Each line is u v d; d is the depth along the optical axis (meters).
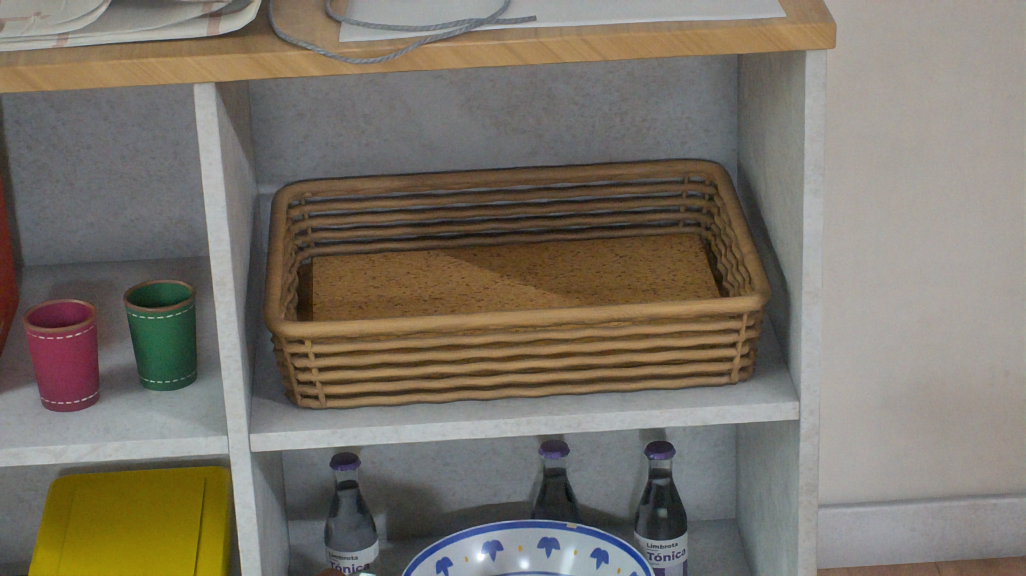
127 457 2.115
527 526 2.454
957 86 2.455
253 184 2.366
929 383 2.600
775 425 2.289
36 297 2.385
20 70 1.947
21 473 2.557
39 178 2.415
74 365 2.142
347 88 2.393
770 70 2.188
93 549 2.344
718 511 2.628
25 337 2.304
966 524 2.665
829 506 2.653
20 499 2.570
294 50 1.956
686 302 2.110
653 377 2.169
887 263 2.536
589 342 2.130
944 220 2.518
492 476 2.592
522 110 2.414
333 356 2.121
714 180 2.384
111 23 2.017
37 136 2.396
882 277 2.542
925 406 2.612
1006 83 2.456
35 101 2.380
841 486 2.649
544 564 2.453
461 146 2.427
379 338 2.223
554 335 2.118
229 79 1.961
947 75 2.449
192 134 2.404
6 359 2.263
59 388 2.150
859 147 2.477
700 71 2.408
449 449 2.575
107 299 2.375
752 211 2.360
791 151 2.094
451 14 2.020
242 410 2.100
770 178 2.227
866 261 2.533
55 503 2.431
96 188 2.423
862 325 2.565
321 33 1.990
